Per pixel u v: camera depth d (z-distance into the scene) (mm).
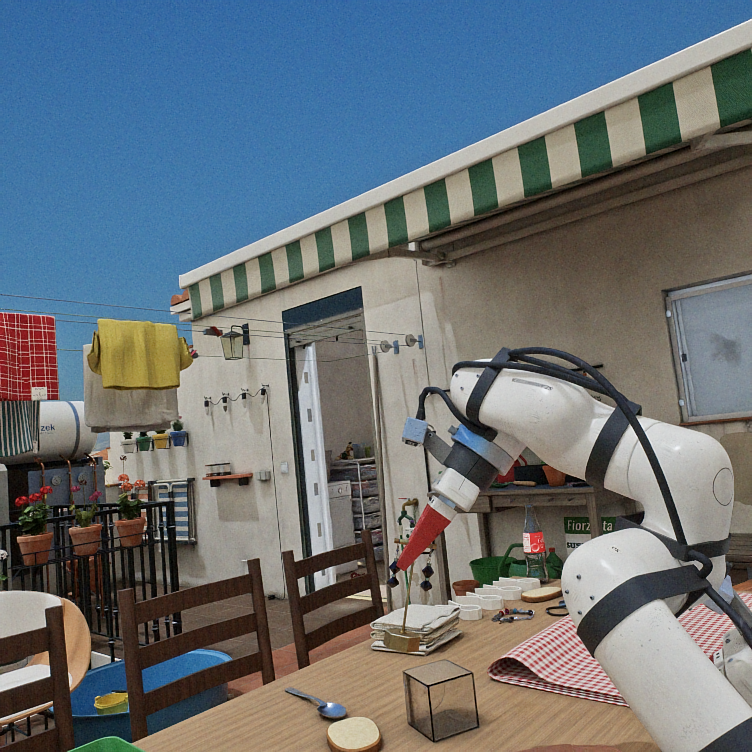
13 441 2538
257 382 5473
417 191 1953
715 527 552
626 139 1544
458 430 750
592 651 513
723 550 560
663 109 1488
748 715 430
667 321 3329
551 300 3712
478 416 690
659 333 3315
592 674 1050
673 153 3180
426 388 778
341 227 2163
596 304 3536
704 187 3183
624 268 3438
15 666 2576
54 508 4806
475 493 699
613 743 838
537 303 3769
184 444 6195
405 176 1968
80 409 5307
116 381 2645
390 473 4491
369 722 943
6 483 3772
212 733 993
